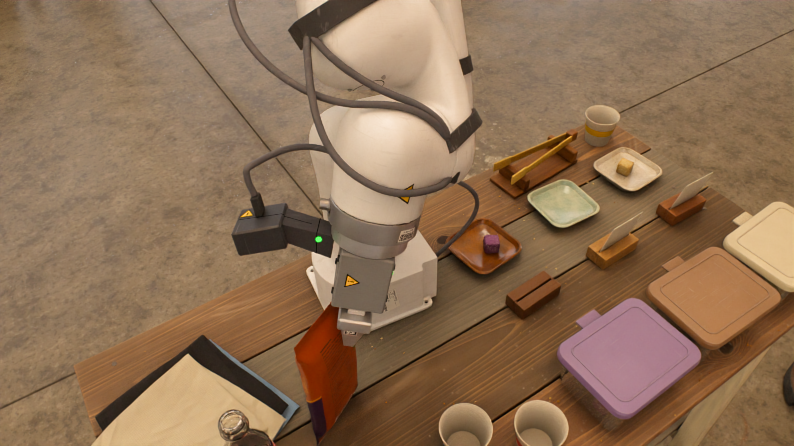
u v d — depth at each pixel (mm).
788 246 749
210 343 733
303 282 816
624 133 1023
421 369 718
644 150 990
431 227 881
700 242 846
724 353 719
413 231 499
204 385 694
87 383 716
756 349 721
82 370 728
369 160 450
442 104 498
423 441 656
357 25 446
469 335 750
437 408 682
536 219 887
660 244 845
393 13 460
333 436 663
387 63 467
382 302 521
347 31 446
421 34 479
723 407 1023
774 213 790
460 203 915
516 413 621
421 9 482
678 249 838
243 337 757
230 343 751
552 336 745
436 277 765
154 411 672
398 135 443
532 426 656
